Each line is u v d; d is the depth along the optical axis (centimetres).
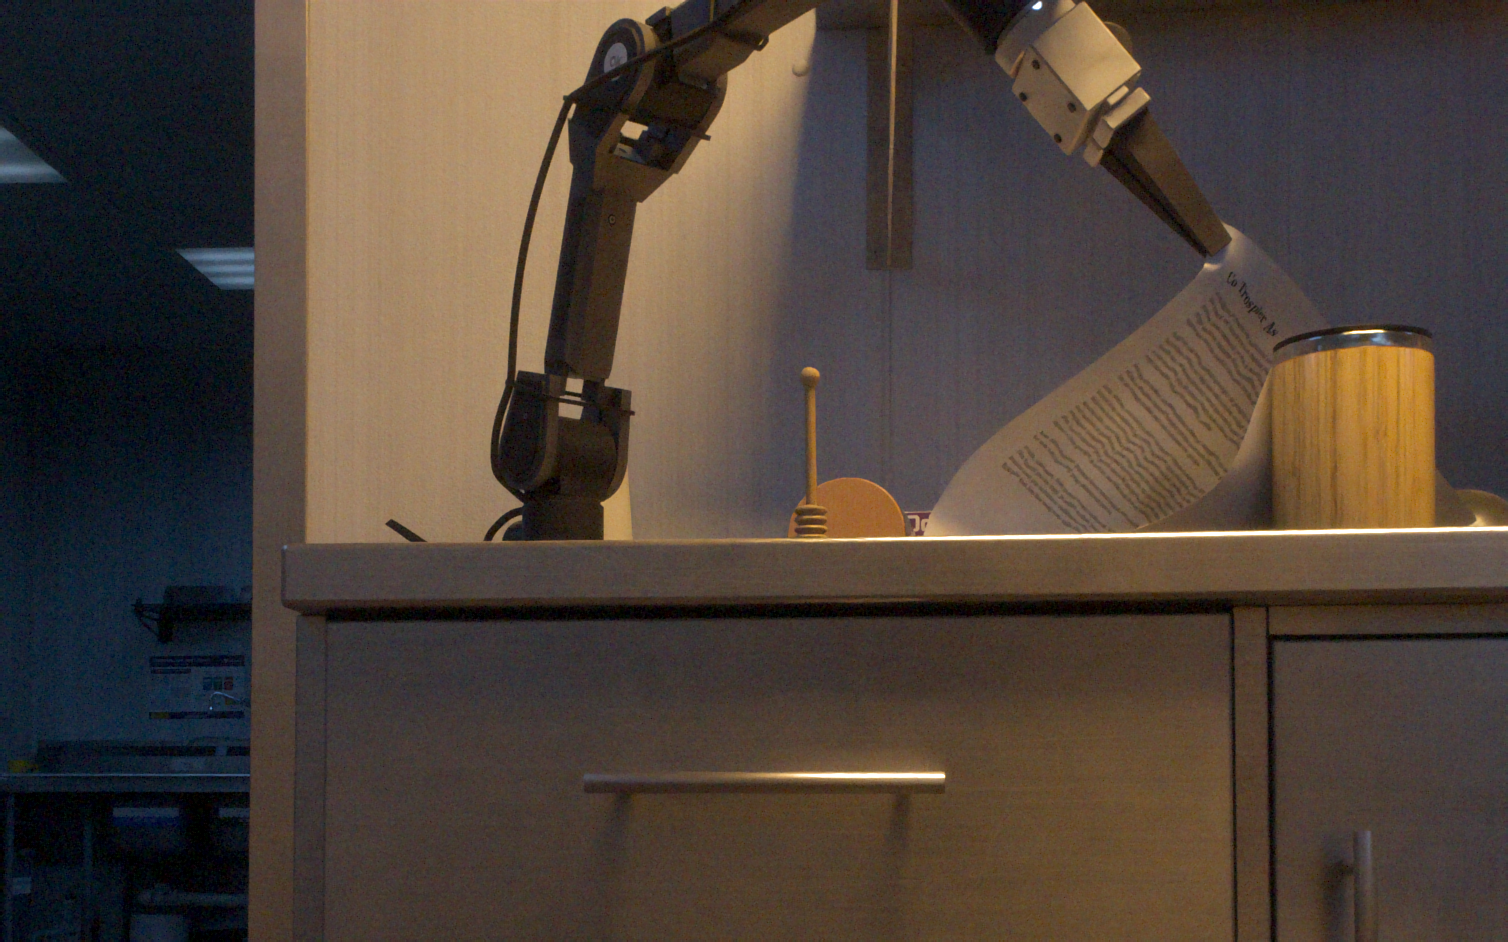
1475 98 182.7
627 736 112.8
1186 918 109.1
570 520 149.1
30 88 545.3
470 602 113.0
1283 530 108.7
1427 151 182.9
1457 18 183.2
